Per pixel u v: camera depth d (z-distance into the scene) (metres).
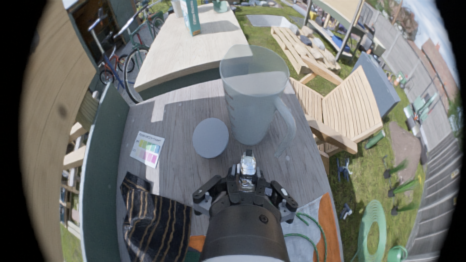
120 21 1.997
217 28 0.548
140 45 1.106
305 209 0.233
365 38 2.145
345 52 1.922
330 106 1.016
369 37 1.990
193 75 0.457
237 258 0.056
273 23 2.965
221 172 0.268
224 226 0.082
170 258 0.171
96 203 0.142
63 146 0.072
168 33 0.568
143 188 0.227
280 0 3.902
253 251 0.060
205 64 0.426
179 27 0.591
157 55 0.467
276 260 0.057
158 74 0.405
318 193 0.246
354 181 1.066
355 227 0.847
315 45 1.964
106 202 0.177
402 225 0.606
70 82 0.086
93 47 2.272
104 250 0.112
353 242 0.773
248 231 0.074
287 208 0.140
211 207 0.127
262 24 2.953
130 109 0.339
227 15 0.637
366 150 1.222
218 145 0.227
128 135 0.298
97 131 0.185
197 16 0.457
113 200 0.205
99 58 2.732
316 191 0.248
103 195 0.173
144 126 0.311
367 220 0.842
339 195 1.021
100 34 2.166
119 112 0.284
